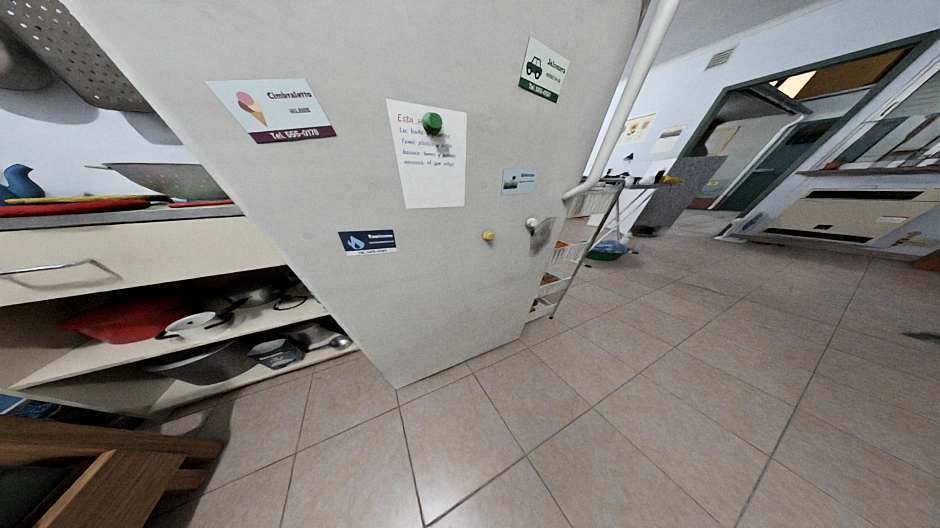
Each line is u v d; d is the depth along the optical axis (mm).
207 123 159
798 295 1200
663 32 220
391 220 274
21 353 446
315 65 163
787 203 1994
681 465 501
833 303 1116
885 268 1512
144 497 382
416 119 214
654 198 2232
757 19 1730
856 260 1666
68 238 314
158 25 127
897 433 552
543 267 538
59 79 391
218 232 387
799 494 450
